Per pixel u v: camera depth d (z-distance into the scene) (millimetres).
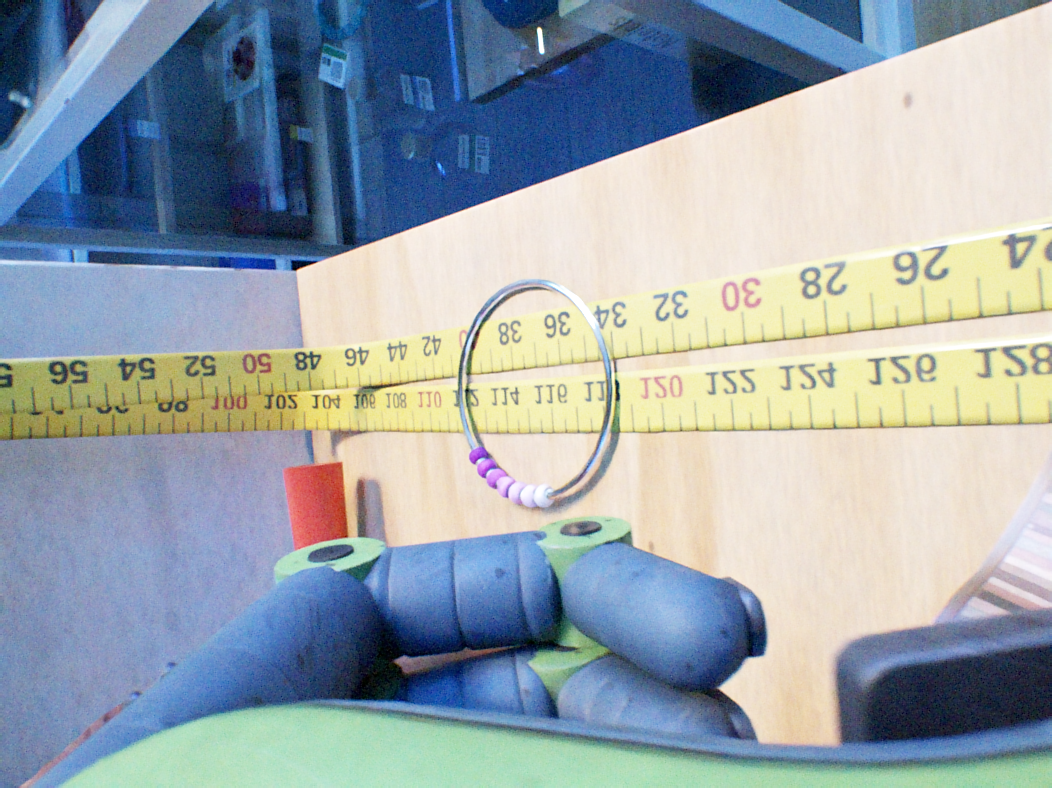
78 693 277
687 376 197
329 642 95
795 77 445
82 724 278
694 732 90
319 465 289
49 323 277
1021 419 145
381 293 294
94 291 287
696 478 198
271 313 333
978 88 146
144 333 298
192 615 305
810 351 174
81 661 278
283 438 334
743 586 95
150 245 740
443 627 109
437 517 279
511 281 242
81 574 280
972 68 147
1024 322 144
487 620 109
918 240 156
